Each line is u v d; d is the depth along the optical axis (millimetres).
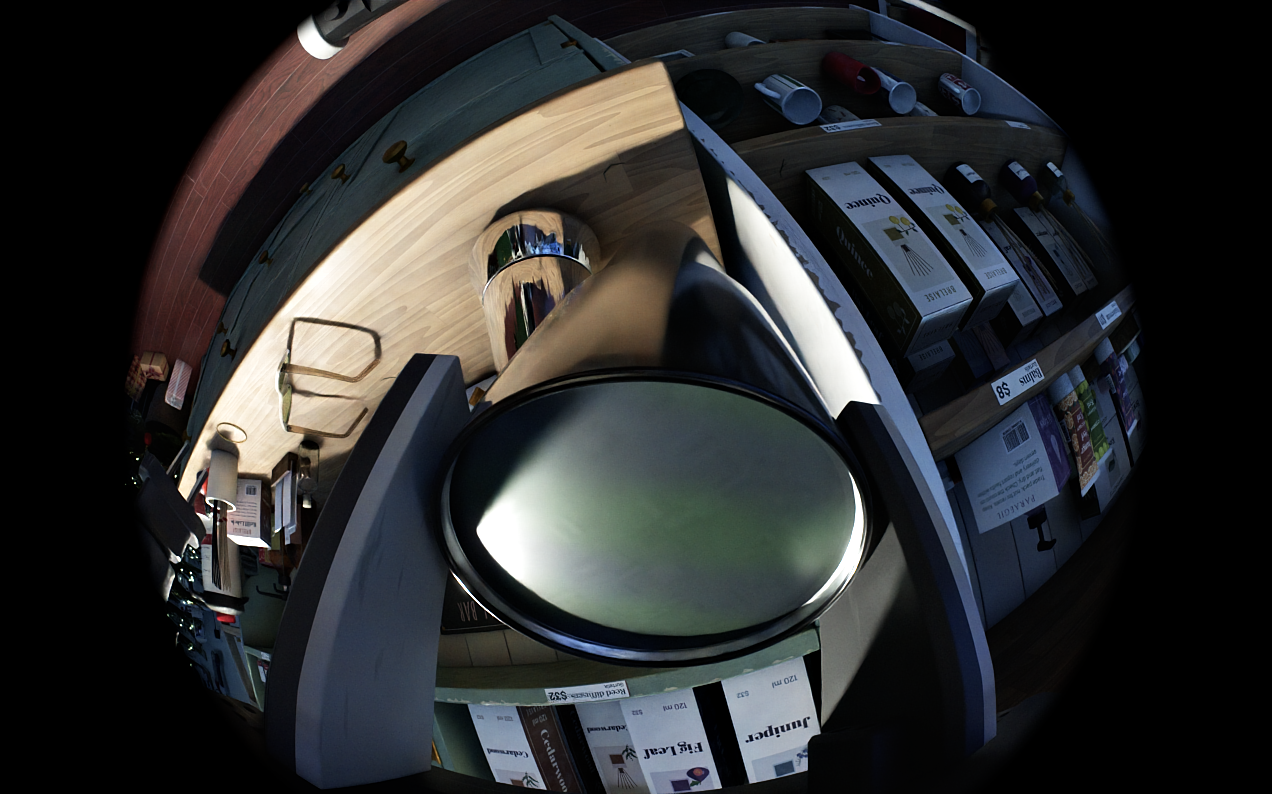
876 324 448
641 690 296
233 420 357
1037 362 181
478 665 562
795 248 274
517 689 325
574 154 260
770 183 376
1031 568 338
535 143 241
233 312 566
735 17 590
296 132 558
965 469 296
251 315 412
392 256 286
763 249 340
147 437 597
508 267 272
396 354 395
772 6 598
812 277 261
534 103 220
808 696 264
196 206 467
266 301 382
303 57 356
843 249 371
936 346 388
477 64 515
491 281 279
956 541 173
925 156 335
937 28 376
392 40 480
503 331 259
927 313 270
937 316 273
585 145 255
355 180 400
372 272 290
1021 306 371
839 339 247
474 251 291
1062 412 214
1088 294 332
